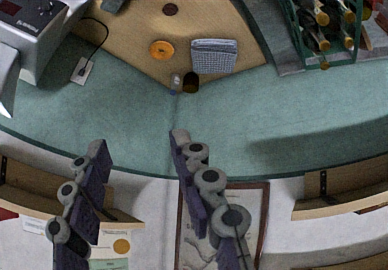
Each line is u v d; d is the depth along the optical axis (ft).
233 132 2.137
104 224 1.064
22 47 0.434
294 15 0.762
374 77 0.854
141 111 2.423
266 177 1.668
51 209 0.800
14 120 0.849
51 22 0.517
